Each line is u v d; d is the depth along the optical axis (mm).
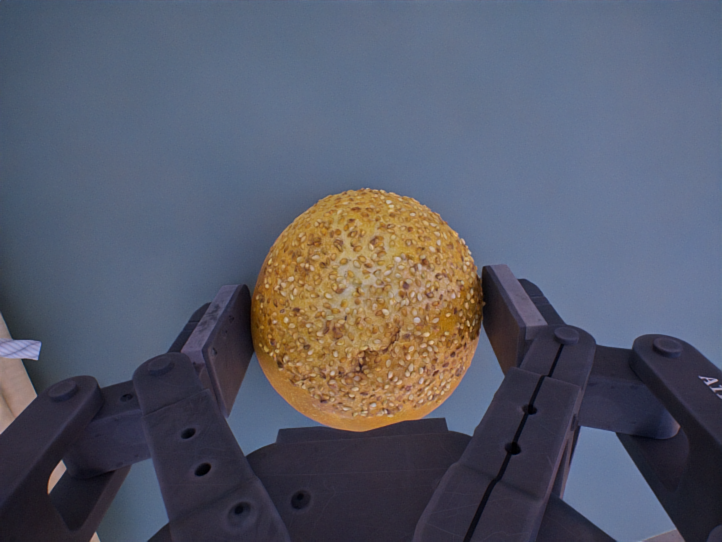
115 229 144
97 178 143
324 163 146
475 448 65
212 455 68
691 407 76
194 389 90
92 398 92
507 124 149
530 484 59
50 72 139
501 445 65
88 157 142
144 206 144
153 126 142
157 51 140
